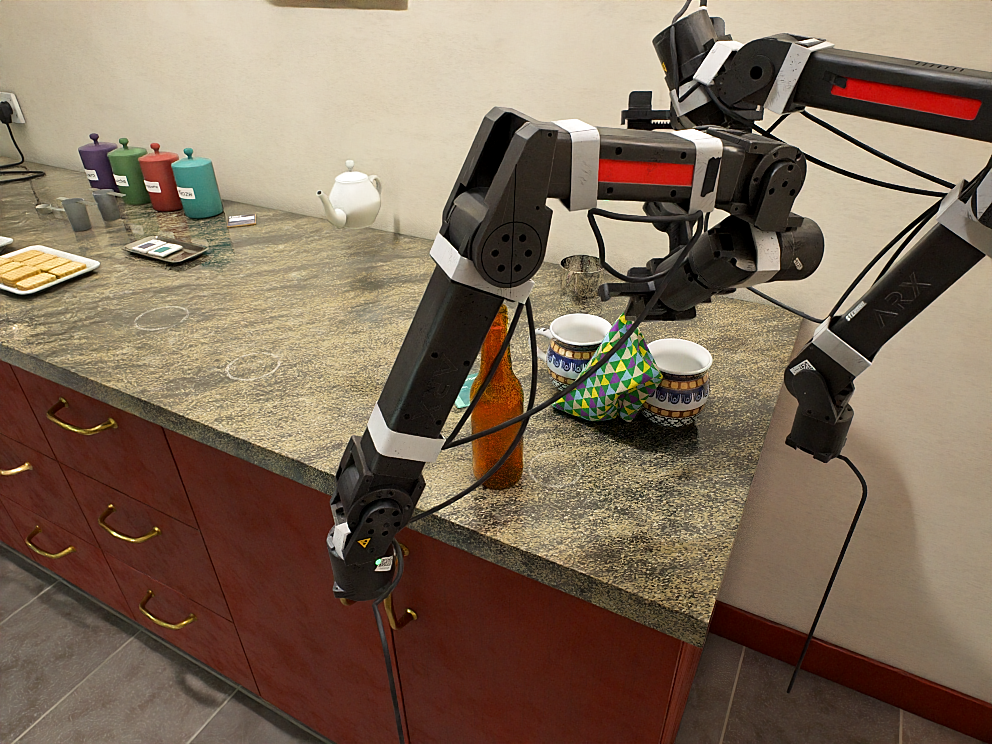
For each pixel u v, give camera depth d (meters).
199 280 1.265
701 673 1.512
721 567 0.662
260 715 1.441
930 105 0.582
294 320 1.122
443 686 0.960
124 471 1.131
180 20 1.469
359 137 1.393
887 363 1.103
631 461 0.801
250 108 1.498
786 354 1.008
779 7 0.935
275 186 1.581
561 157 0.479
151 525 1.193
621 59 1.069
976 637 1.275
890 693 1.427
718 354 1.010
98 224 1.538
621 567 0.664
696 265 0.621
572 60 1.106
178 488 1.061
